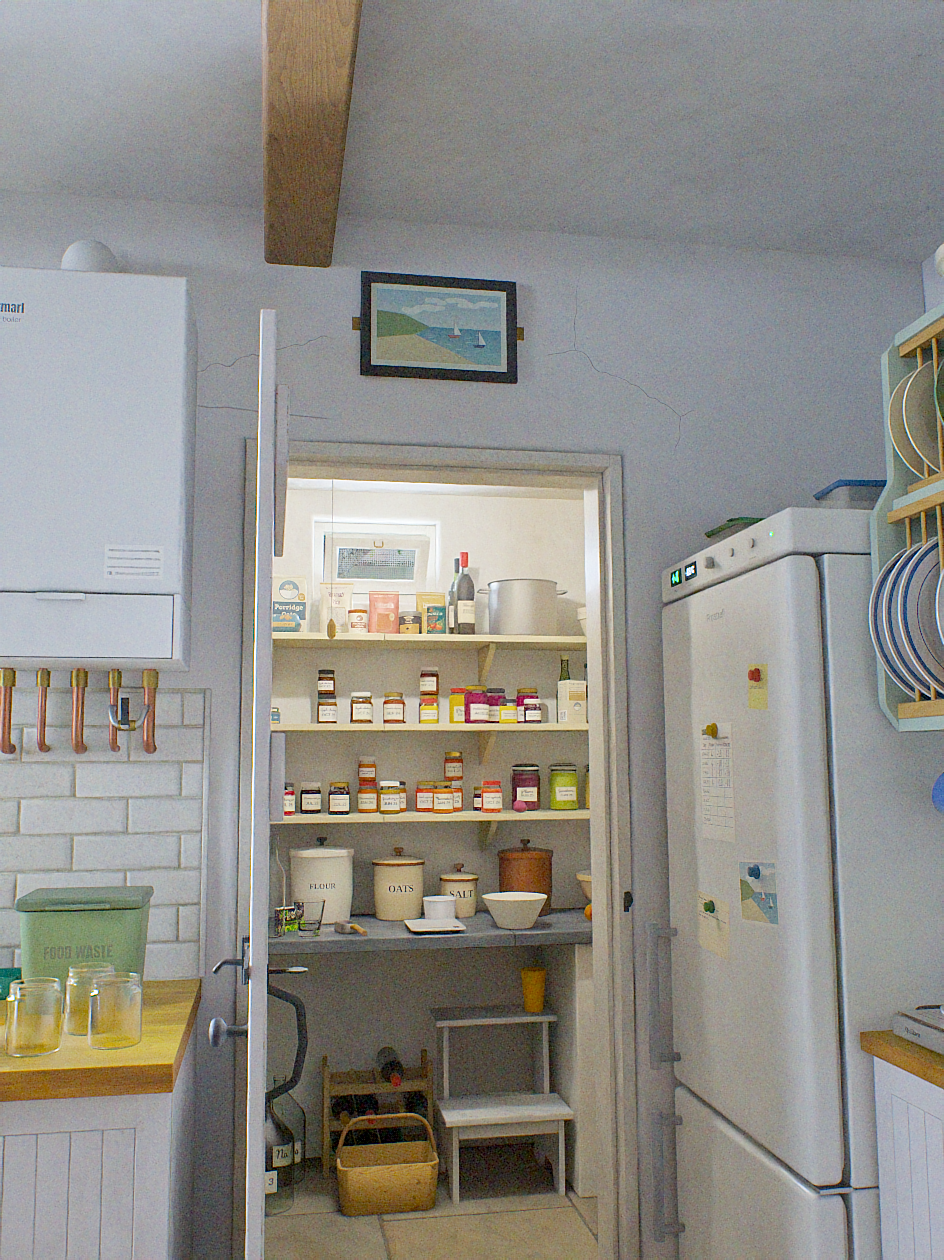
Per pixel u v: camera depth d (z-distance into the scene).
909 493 1.750
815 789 1.711
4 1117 1.501
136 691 2.165
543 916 3.754
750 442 2.467
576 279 2.441
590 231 2.441
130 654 1.914
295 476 2.459
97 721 2.141
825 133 2.063
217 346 2.280
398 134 2.058
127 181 2.216
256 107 1.970
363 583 4.041
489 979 3.903
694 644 2.135
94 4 1.697
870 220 2.398
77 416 1.946
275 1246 3.036
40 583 1.901
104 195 2.270
